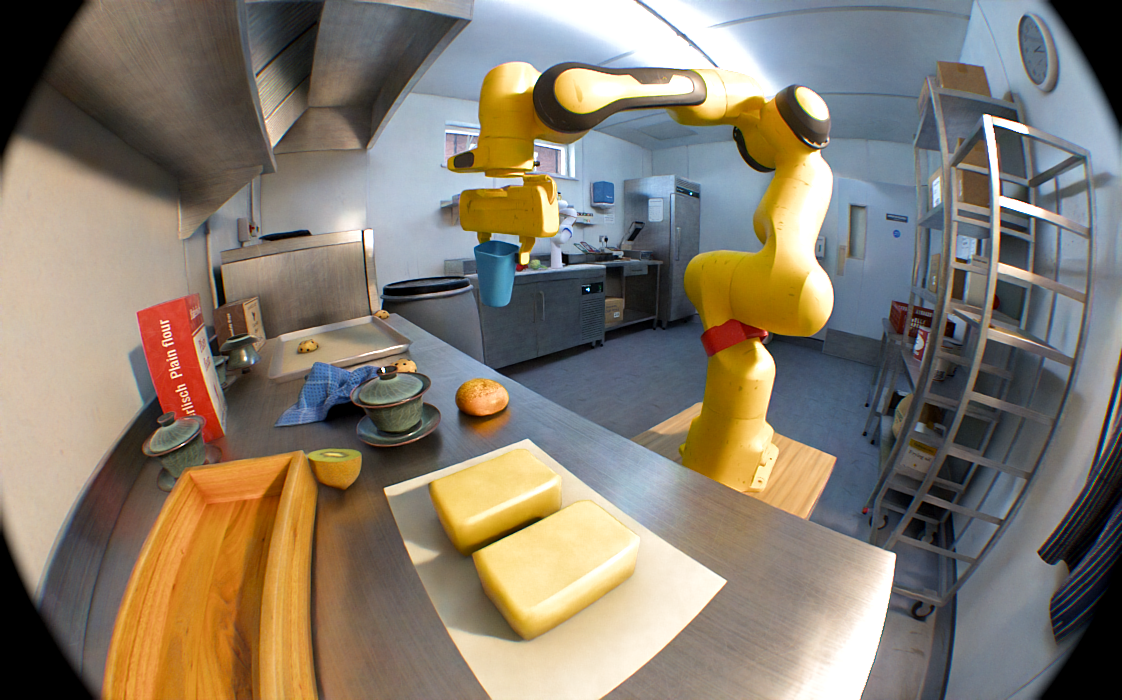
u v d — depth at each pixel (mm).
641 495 283
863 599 129
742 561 197
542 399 476
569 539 192
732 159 3593
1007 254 566
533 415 431
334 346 713
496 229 495
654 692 112
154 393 278
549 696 113
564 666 133
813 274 335
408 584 182
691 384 2612
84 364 116
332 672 100
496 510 219
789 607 148
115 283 198
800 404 2157
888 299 2519
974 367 411
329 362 555
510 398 479
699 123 453
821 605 140
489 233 543
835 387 2376
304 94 1363
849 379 2508
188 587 94
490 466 266
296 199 1870
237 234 1078
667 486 292
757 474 509
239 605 108
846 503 1150
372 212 2324
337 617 140
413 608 163
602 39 1614
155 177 286
